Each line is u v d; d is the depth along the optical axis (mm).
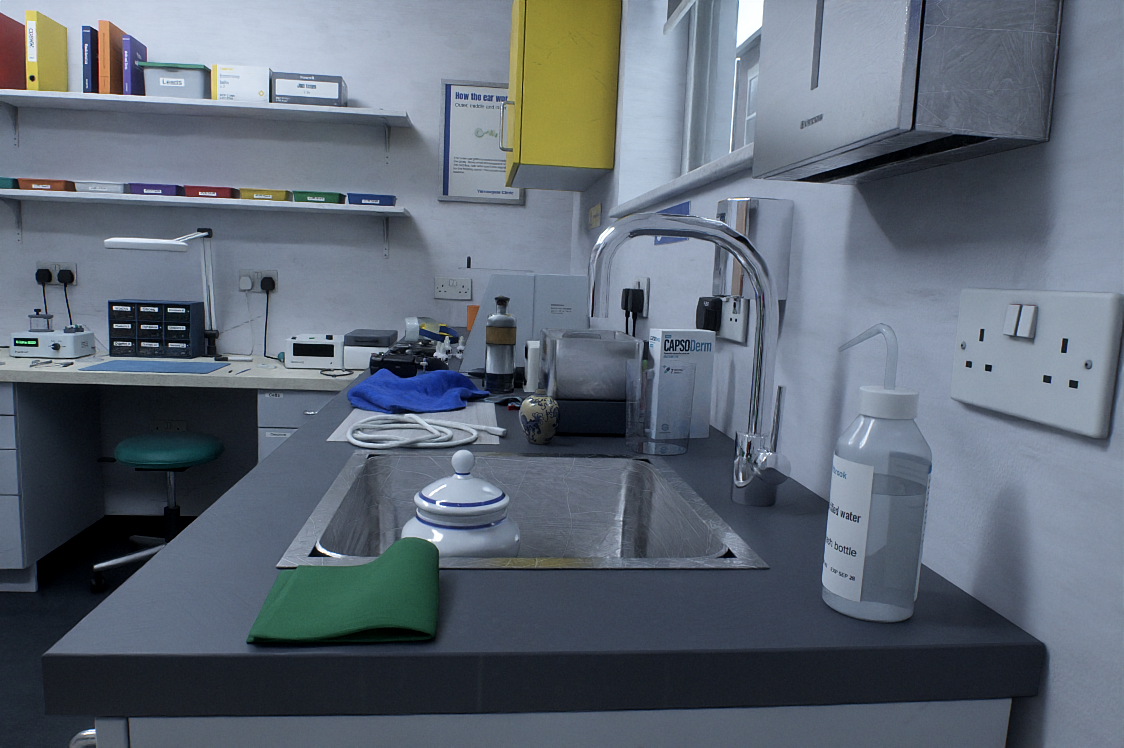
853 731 477
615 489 932
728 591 546
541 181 2495
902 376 665
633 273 1834
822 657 465
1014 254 528
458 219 3017
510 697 446
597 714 456
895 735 480
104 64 2613
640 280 1706
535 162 2113
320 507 689
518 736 452
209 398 3004
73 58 2787
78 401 2779
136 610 473
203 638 442
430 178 2984
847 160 613
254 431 3040
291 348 2634
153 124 2848
